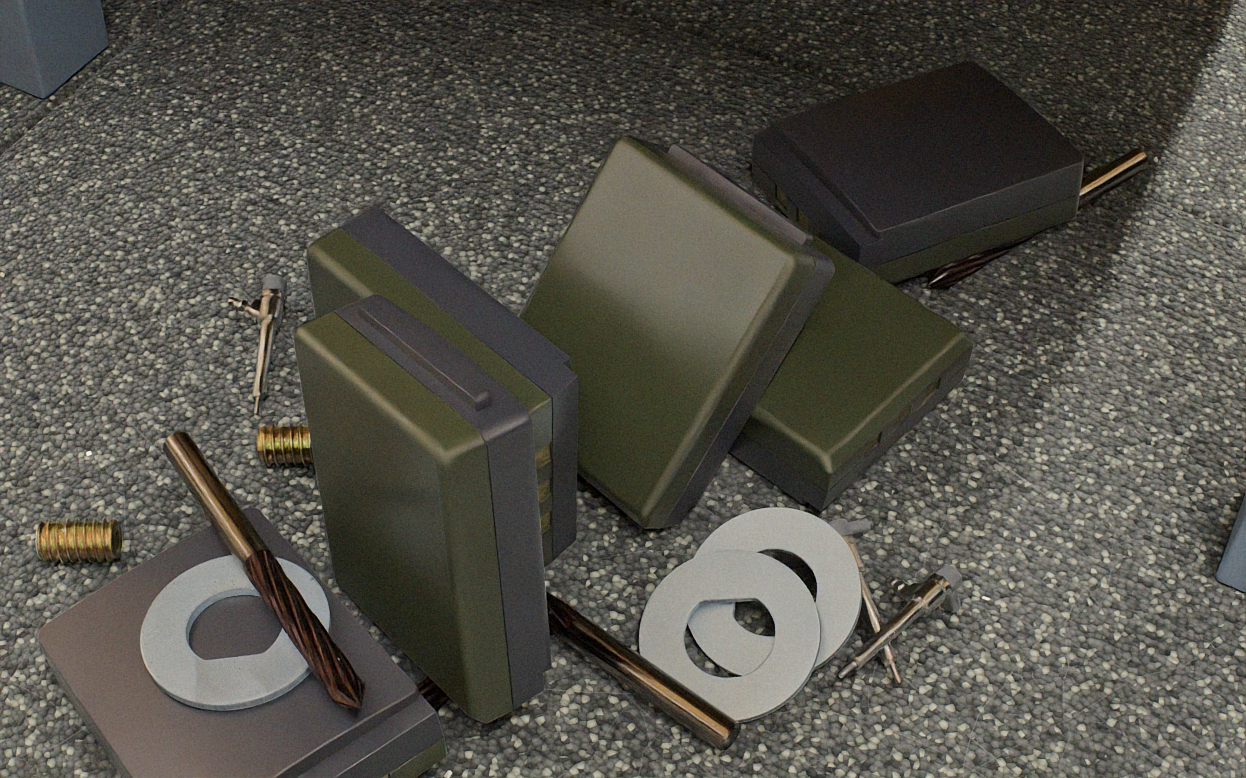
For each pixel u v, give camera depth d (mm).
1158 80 670
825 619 480
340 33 673
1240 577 501
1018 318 579
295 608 438
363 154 625
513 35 674
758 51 673
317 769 422
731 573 488
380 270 482
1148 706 479
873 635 483
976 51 677
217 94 646
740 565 489
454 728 469
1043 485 532
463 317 471
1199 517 525
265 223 599
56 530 492
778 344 495
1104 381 561
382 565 456
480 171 620
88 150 623
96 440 532
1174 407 555
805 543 490
